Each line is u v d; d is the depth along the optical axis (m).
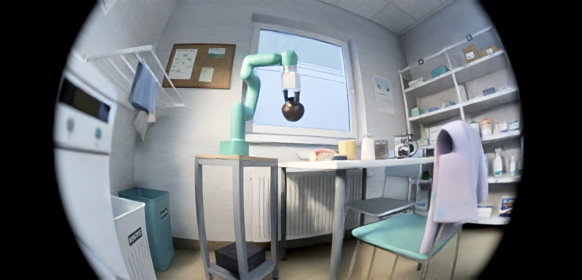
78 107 0.114
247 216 1.345
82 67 0.105
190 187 1.242
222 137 1.367
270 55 0.923
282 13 1.675
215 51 1.407
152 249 0.727
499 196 0.794
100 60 0.511
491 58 0.711
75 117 0.109
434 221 0.292
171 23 1.302
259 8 1.604
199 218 0.797
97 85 0.156
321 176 1.462
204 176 1.288
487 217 0.754
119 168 0.859
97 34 0.398
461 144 0.288
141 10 0.753
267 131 1.589
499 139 0.834
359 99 1.895
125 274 0.168
